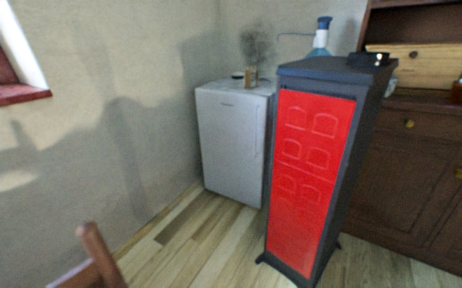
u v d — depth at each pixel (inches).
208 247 49.53
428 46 35.71
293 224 35.12
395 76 36.34
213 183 62.57
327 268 44.40
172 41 48.03
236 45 62.33
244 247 49.26
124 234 48.24
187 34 51.57
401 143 37.56
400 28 42.55
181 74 52.85
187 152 61.83
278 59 57.91
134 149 45.52
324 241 31.85
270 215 38.31
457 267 42.09
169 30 46.63
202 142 57.52
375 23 44.06
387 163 40.15
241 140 50.35
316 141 26.78
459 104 32.51
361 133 26.39
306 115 26.43
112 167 41.94
